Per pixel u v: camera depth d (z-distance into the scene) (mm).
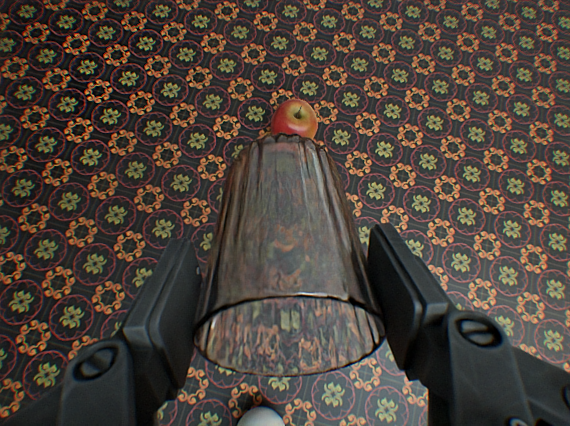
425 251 378
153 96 412
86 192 375
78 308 341
